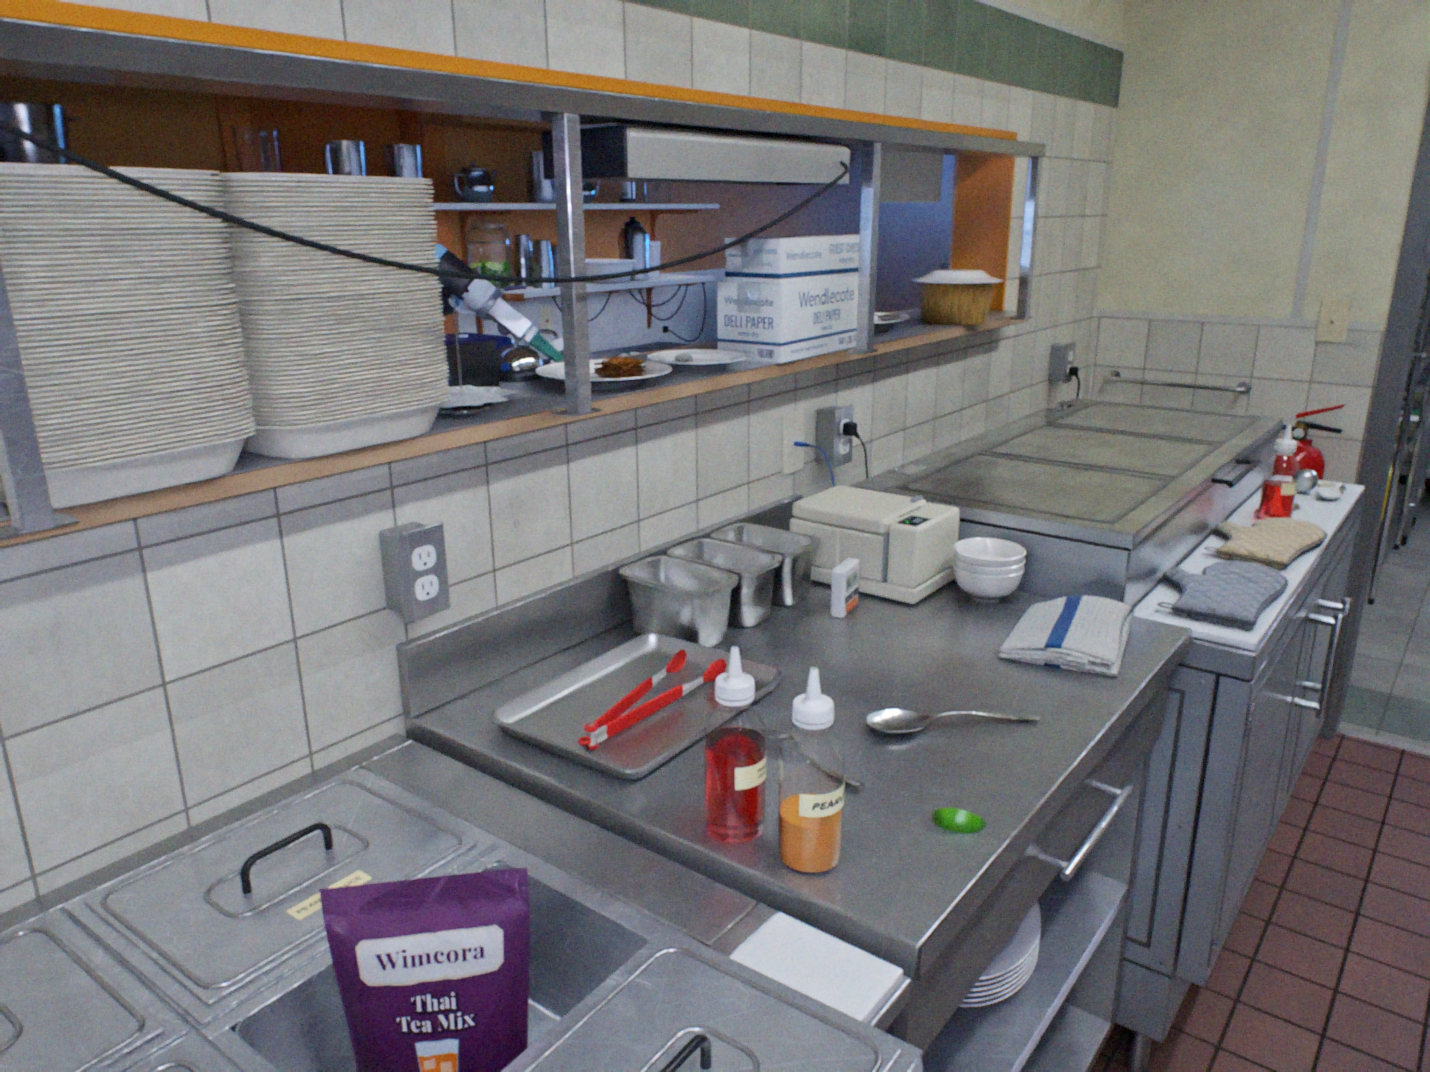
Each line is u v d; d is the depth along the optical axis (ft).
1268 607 5.664
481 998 2.974
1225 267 9.836
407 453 3.958
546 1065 2.638
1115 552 5.495
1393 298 9.069
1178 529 6.228
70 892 3.405
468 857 3.536
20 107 8.206
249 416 3.420
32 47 2.585
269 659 3.906
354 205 3.496
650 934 3.169
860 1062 2.641
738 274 5.941
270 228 3.094
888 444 7.541
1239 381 9.995
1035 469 6.765
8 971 3.007
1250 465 6.943
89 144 9.258
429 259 3.833
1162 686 5.281
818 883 3.313
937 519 5.660
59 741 3.366
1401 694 11.187
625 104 4.217
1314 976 7.106
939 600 5.701
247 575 3.777
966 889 3.283
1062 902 5.645
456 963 2.939
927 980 3.316
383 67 3.342
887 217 20.552
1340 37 8.887
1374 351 9.278
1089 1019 6.094
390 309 3.684
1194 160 9.781
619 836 3.685
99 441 2.986
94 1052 2.715
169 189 3.025
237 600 3.763
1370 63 8.812
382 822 3.719
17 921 3.269
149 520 3.467
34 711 3.291
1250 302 9.779
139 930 3.169
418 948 2.916
